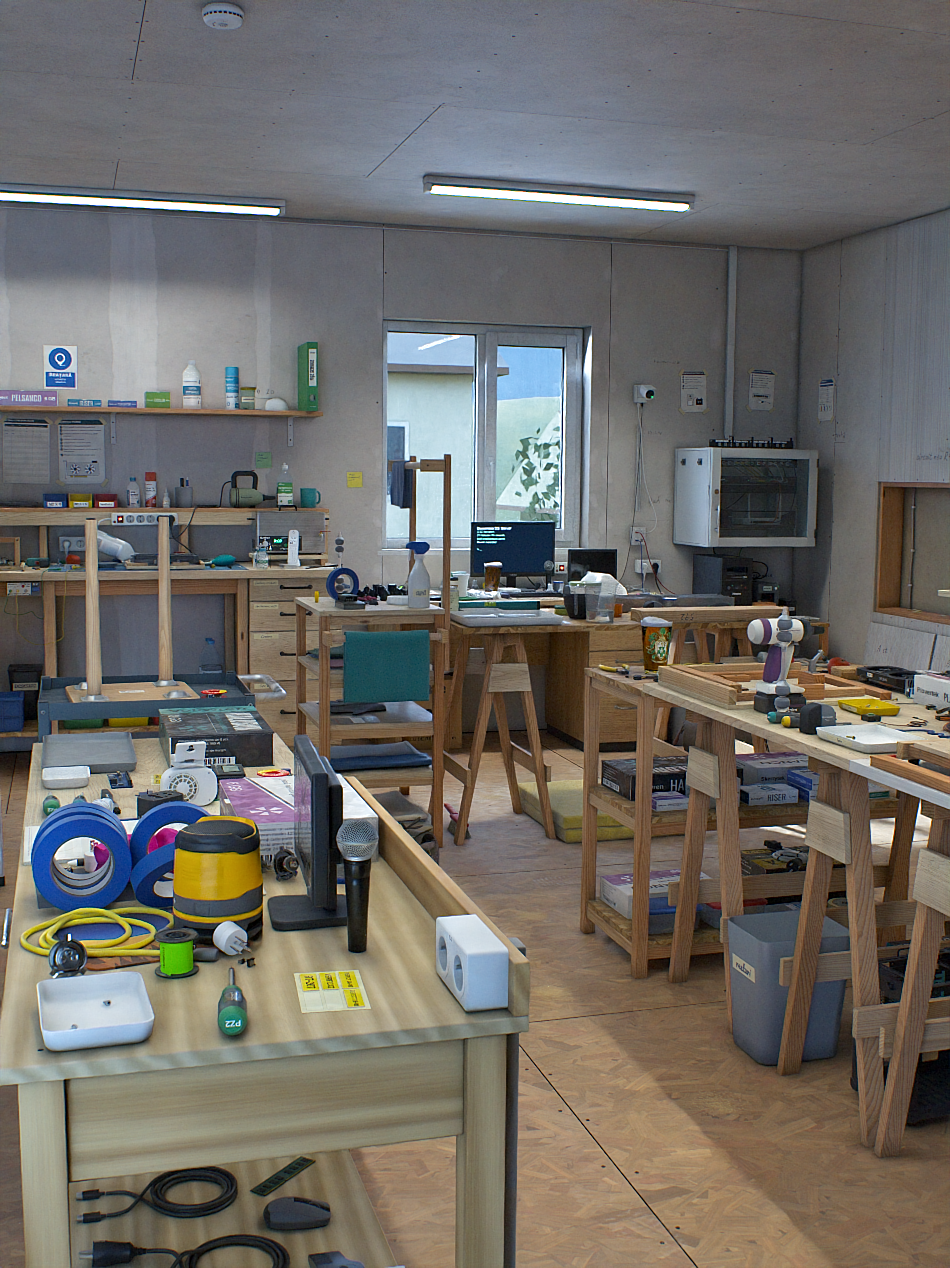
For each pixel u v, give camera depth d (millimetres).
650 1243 2414
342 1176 2241
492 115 4724
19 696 6200
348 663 4745
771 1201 2559
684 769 3925
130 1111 1391
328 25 3778
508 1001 1487
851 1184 2622
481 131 4949
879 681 3539
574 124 4833
